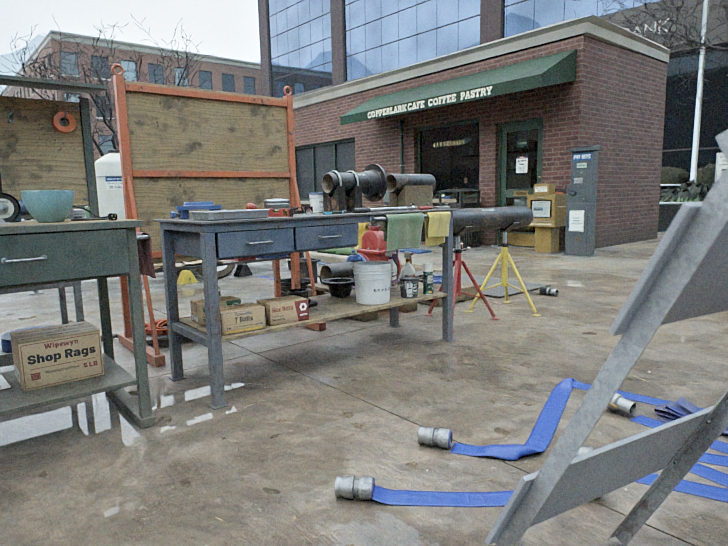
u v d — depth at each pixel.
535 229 8.258
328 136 12.931
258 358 3.175
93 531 1.544
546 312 4.202
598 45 8.168
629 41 8.726
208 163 3.475
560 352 3.151
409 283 3.244
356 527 1.534
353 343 3.449
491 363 2.979
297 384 2.718
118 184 5.547
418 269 6.861
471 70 9.480
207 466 1.905
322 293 4.234
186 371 2.965
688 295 0.766
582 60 7.920
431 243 3.193
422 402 2.444
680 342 3.293
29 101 2.345
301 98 13.504
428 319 4.061
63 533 1.538
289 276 6.445
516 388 2.590
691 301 0.783
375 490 1.688
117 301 5.088
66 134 2.449
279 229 2.557
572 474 0.994
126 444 2.092
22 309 4.817
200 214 2.395
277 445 2.053
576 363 2.944
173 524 1.568
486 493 1.686
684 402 2.187
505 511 0.958
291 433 2.152
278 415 2.336
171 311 2.772
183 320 2.807
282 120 3.796
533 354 3.125
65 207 2.038
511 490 1.705
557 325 3.787
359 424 2.216
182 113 3.335
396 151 11.173
